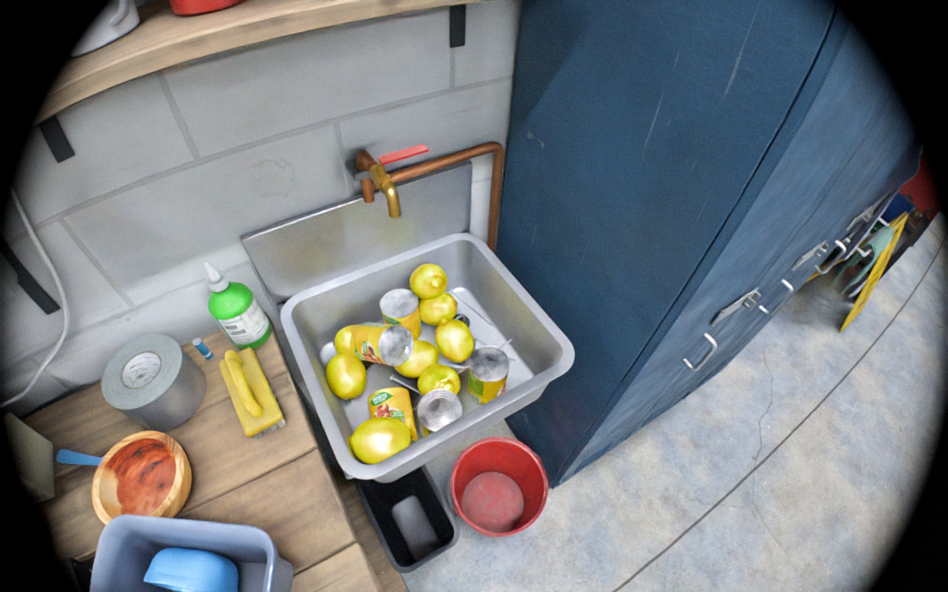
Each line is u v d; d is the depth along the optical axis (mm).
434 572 1279
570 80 584
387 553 997
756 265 648
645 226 579
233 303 628
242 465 590
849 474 1477
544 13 566
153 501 536
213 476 577
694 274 541
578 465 1256
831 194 616
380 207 746
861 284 2118
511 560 1308
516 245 921
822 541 1328
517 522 1374
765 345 1846
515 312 835
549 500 1426
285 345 890
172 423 608
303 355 706
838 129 423
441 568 1287
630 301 671
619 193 596
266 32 315
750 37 353
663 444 1556
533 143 721
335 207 697
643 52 463
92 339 619
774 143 382
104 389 560
